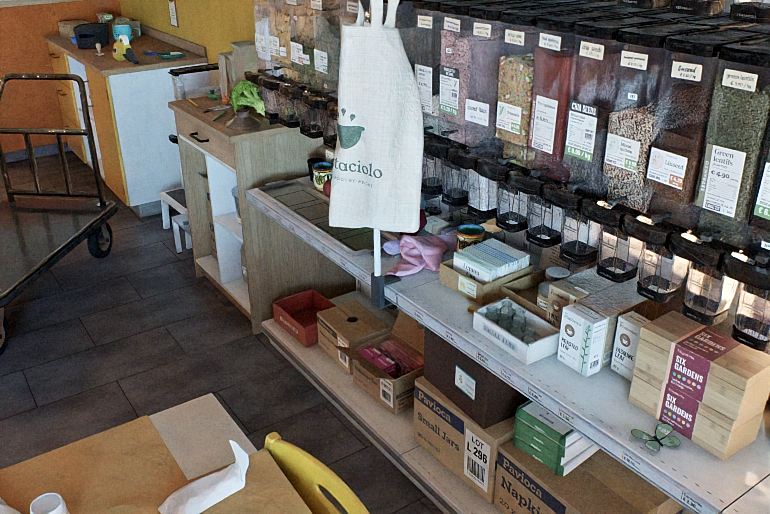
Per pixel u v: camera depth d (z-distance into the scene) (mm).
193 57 4233
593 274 1807
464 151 1803
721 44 1166
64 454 1375
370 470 2396
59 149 3657
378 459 2443
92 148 3633
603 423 1506
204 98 3315
